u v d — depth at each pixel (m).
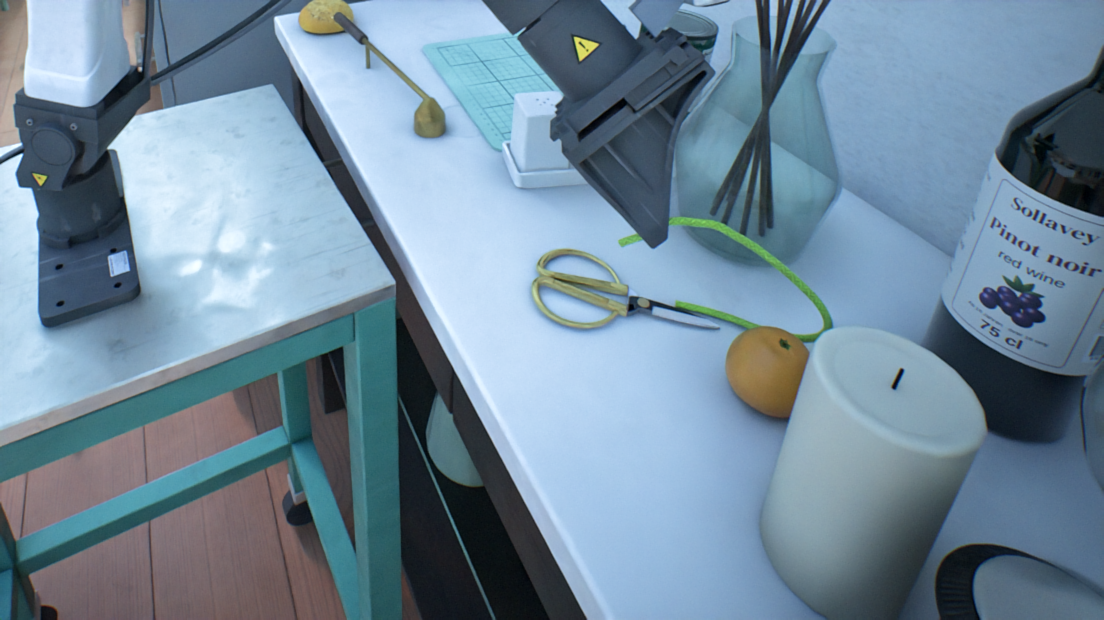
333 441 1.208
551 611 0.447
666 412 0.428
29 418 0.433
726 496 0.382
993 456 0.400
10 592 0.835
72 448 0.457
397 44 0.900
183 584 1.015
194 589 1.009
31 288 0.529
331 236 0.575
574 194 0.619
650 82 0.401
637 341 0.476
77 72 0.490
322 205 0.611
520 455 0.406
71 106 0.497
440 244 0.565
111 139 0.532
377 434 0.585
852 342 0.326
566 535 0.366
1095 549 0.356
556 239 0.567
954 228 0.558
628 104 0.411
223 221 0.594
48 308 0.499
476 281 0.528
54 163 0.510
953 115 0.545
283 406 0.985
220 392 0.495
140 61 1.512
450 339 0.486
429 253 0.556
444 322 0.495
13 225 0.595
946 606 0.253
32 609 0.905
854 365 0.316
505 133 0.702
